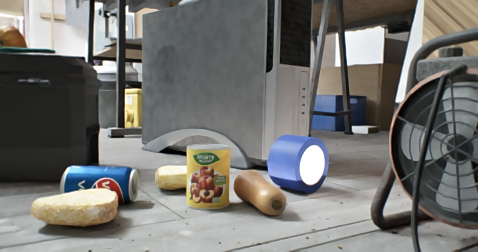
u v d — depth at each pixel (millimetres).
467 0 784
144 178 880
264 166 1053
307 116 1056
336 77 2768
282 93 972
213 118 1117
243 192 662
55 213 512
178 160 1143
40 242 486
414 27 1773
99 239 501
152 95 1331
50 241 490
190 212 629
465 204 455
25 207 637
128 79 2763
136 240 500
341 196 751
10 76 786
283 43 960
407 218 584
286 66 975
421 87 492
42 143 818
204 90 1140
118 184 639
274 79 957
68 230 532
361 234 544
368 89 2532
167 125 1276
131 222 571
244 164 1009
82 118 859
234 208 657
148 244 487
